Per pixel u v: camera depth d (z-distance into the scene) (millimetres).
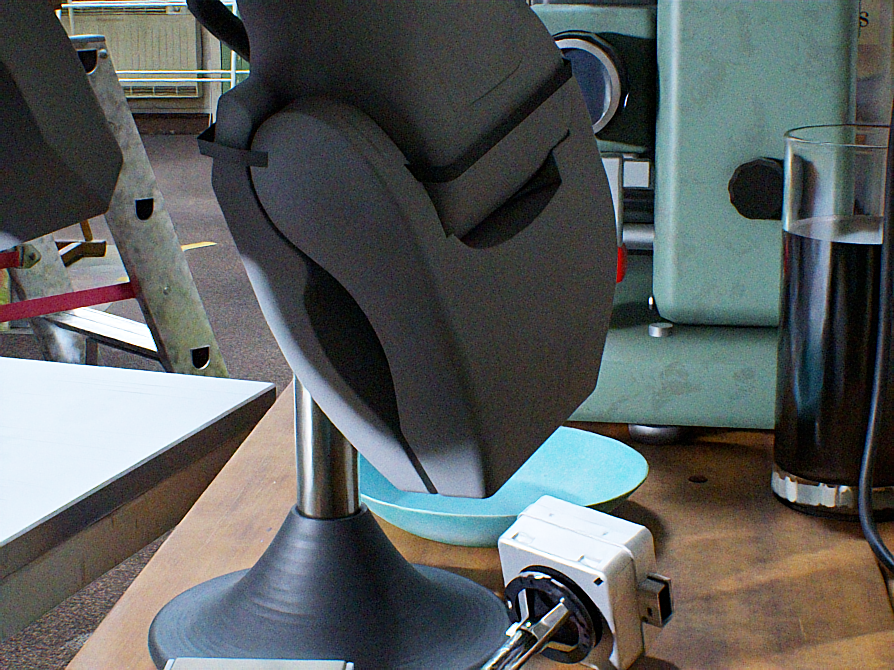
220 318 4227
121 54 7470
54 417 895
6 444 850
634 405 754
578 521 539
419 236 432
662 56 756
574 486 699
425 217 434
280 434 790
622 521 537
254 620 542
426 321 443
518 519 547
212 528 671
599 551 526
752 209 746
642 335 769
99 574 797
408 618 544
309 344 475
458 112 434
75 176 413
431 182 433
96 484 791
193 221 5524
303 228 452
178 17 7403
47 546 751
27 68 399
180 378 967
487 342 453
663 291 776
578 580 526
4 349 3946
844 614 584
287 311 472
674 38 750
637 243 831
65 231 5379
